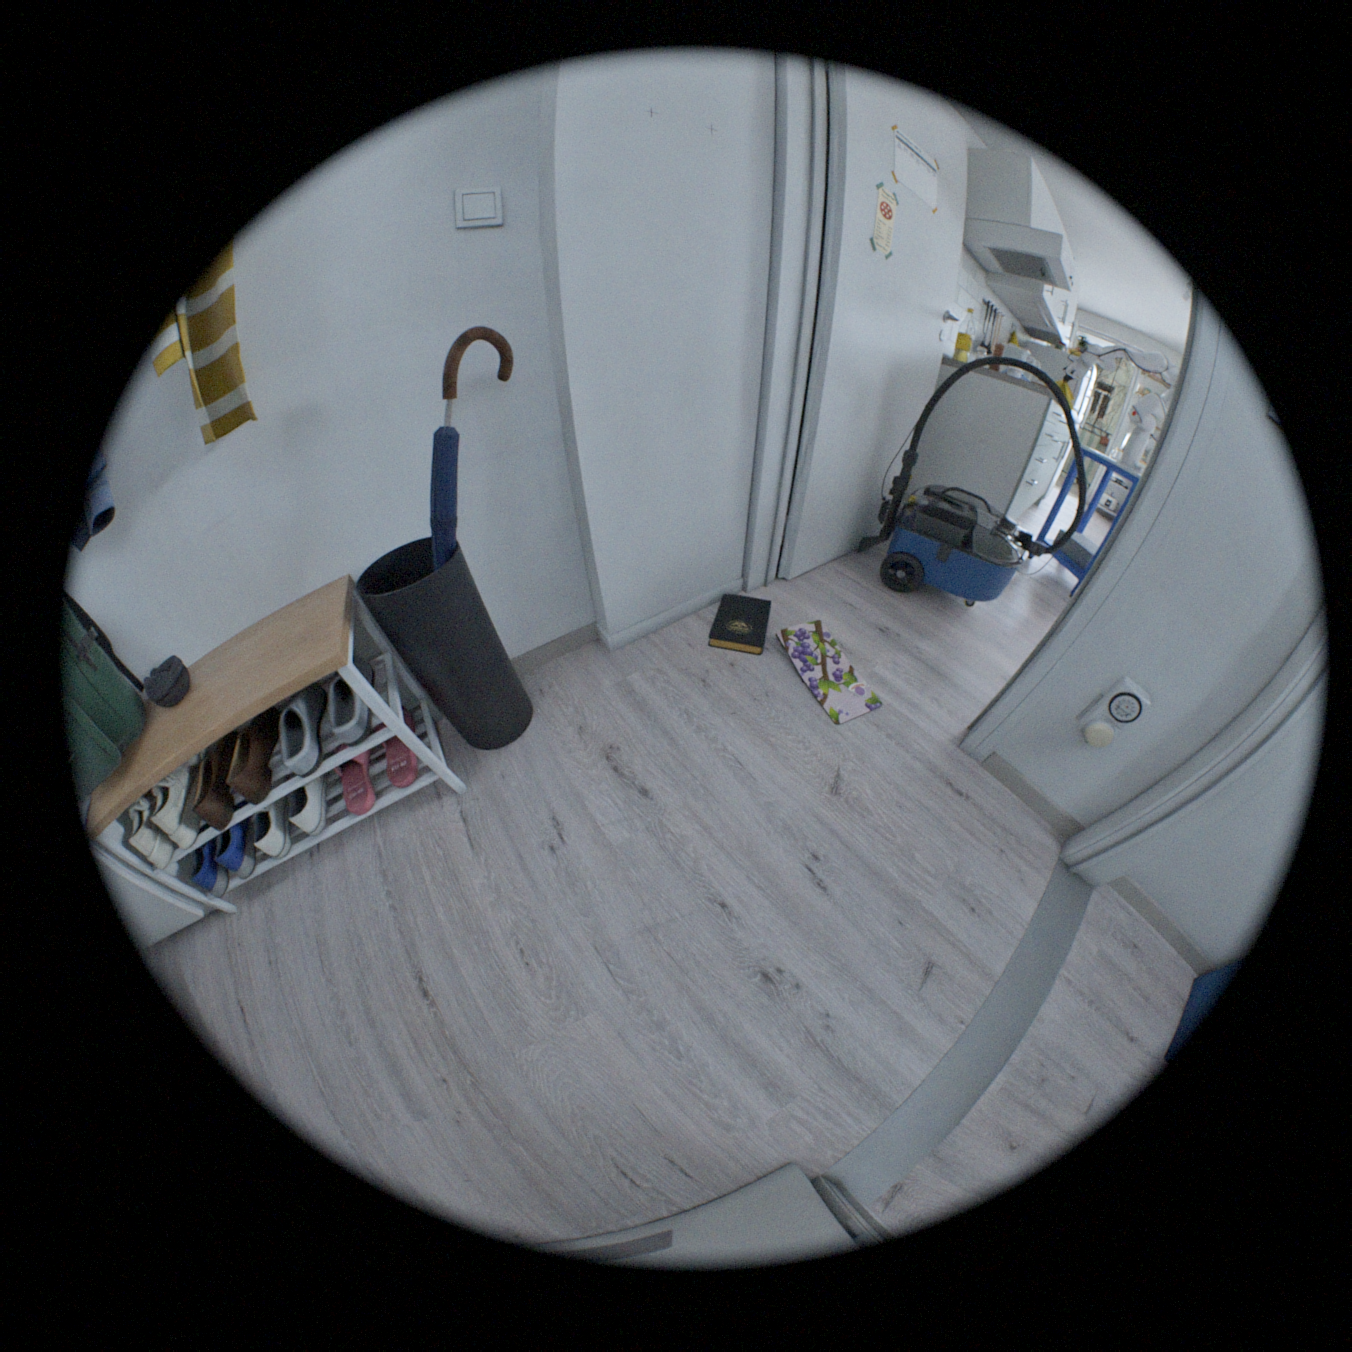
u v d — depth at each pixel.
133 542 0.197
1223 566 0.233
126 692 0.210
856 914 0.574
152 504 0.207
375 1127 0.188
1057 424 1.298
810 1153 0.260
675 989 0.490
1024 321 1.421
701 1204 0.191
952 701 0.938
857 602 1.257
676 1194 0.208
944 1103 0.283
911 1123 0.269
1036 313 1.170
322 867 0.552
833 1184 0.200
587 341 0.524
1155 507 0.304
